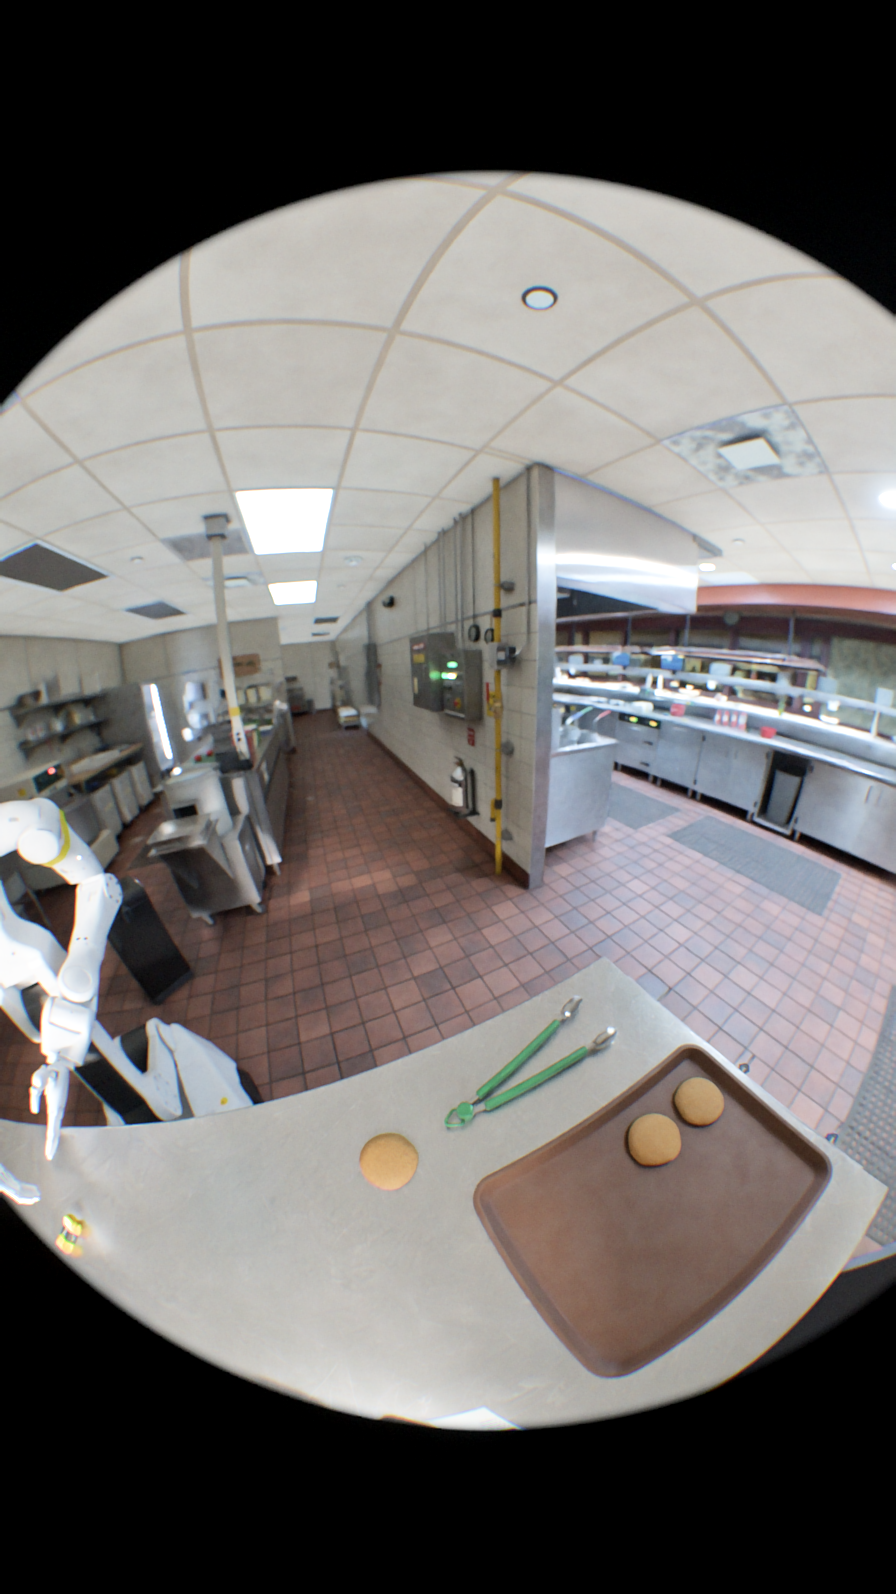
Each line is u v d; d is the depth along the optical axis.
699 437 0.915
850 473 0.717
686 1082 0.425
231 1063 0.943
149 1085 0.527
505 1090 0.456
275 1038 1.249
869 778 2.022
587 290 0.314
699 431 0.870
